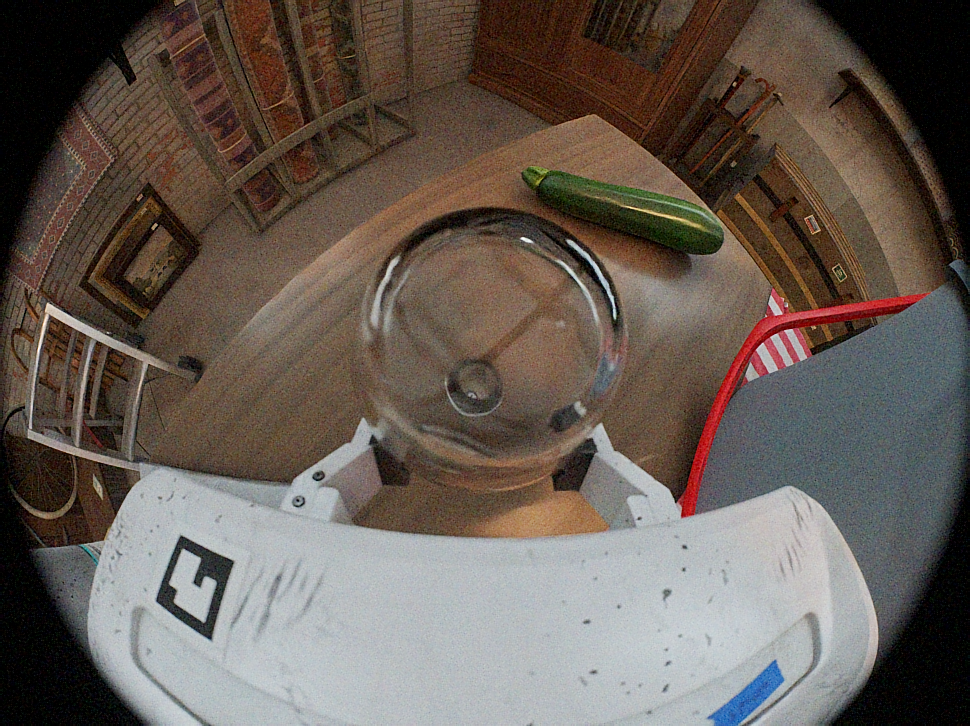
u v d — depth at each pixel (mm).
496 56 1122
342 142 1124
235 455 170
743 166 1058
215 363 182
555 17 713
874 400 59
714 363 230
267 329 193
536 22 787
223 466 166
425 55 1078
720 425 206
